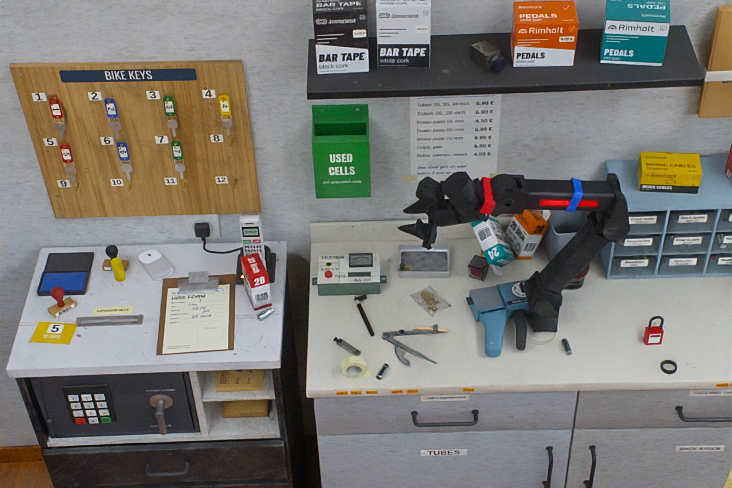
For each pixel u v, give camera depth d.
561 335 2.710
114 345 2.725
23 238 2.969
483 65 2.457
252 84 2.648
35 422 2.840
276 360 2.677
